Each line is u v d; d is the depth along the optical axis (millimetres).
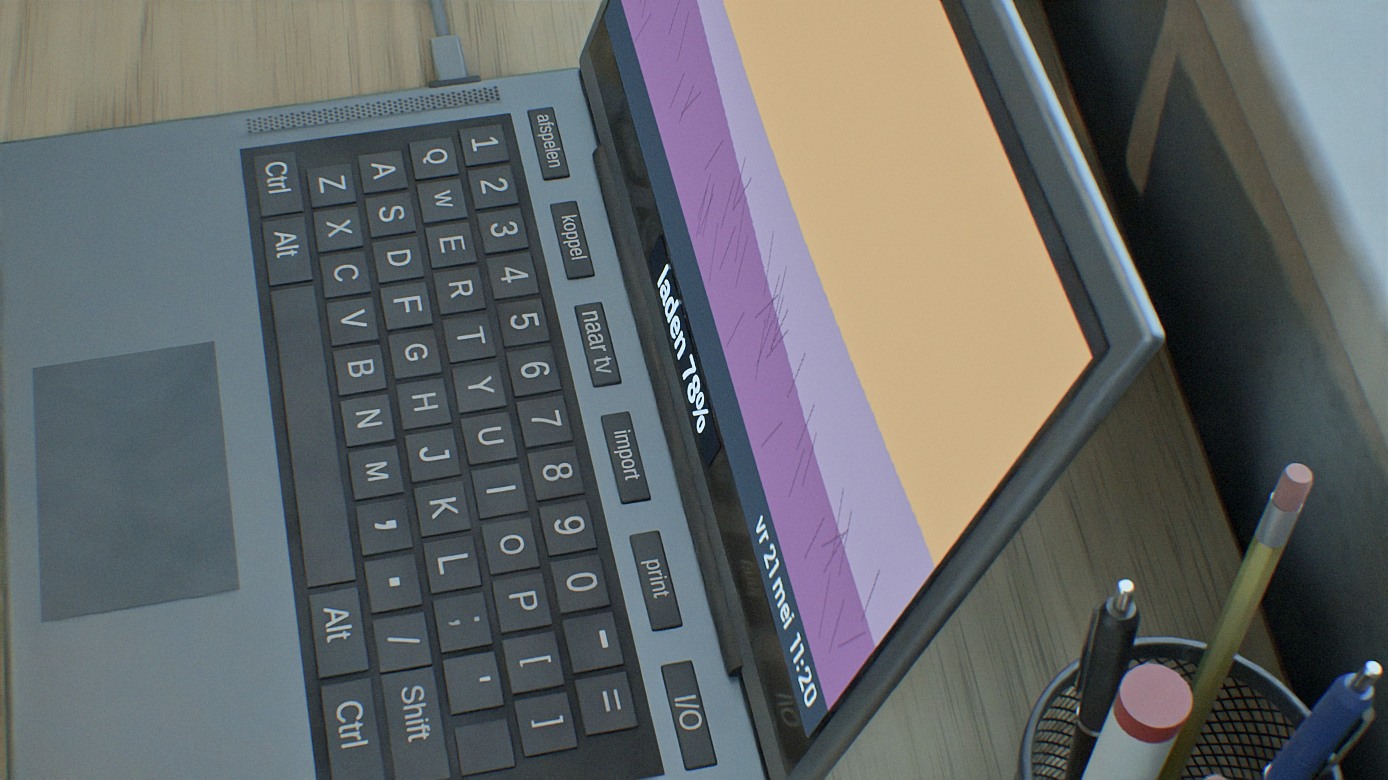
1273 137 618
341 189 739
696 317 663
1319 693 692
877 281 552
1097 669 518
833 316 575
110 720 609
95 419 675
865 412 555
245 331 699
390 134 757
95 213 729
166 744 604
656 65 705
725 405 640
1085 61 870
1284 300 688
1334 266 584
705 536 648
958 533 507
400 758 603
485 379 689
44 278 711
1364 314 568
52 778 597
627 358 698
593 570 644
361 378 687
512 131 760
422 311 706
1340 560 664
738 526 627
